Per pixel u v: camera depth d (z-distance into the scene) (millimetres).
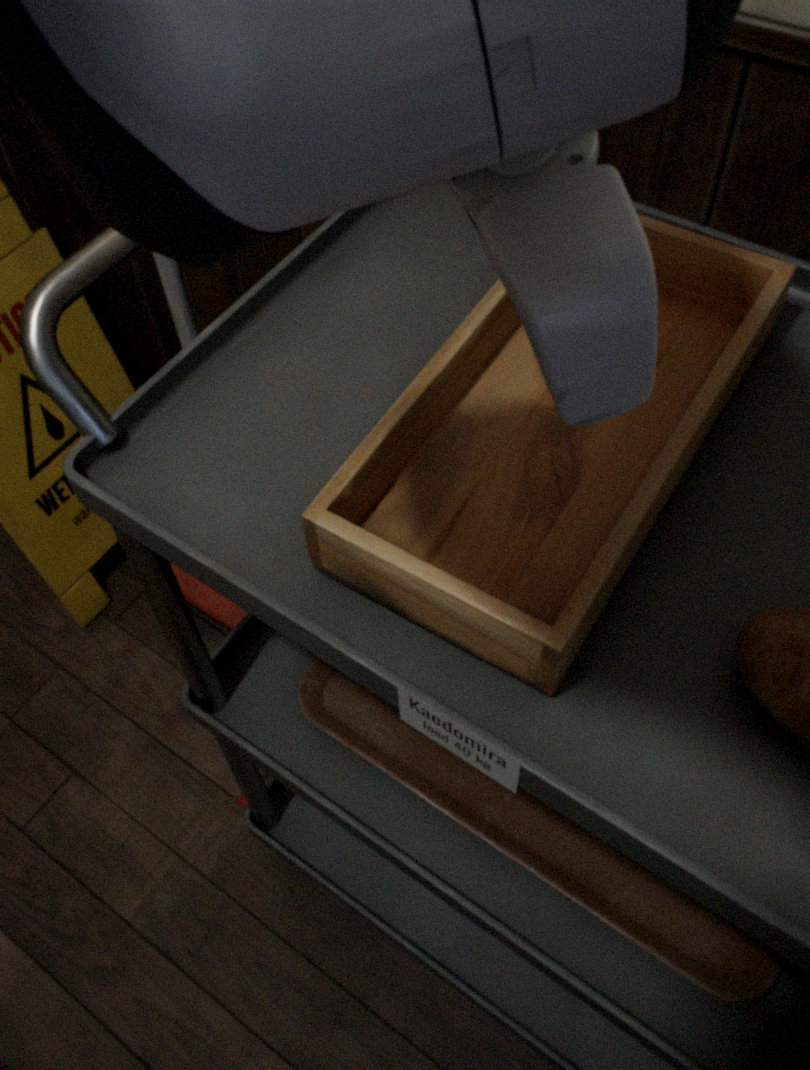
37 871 1248
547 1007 953
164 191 227
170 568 667
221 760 1318
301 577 534
